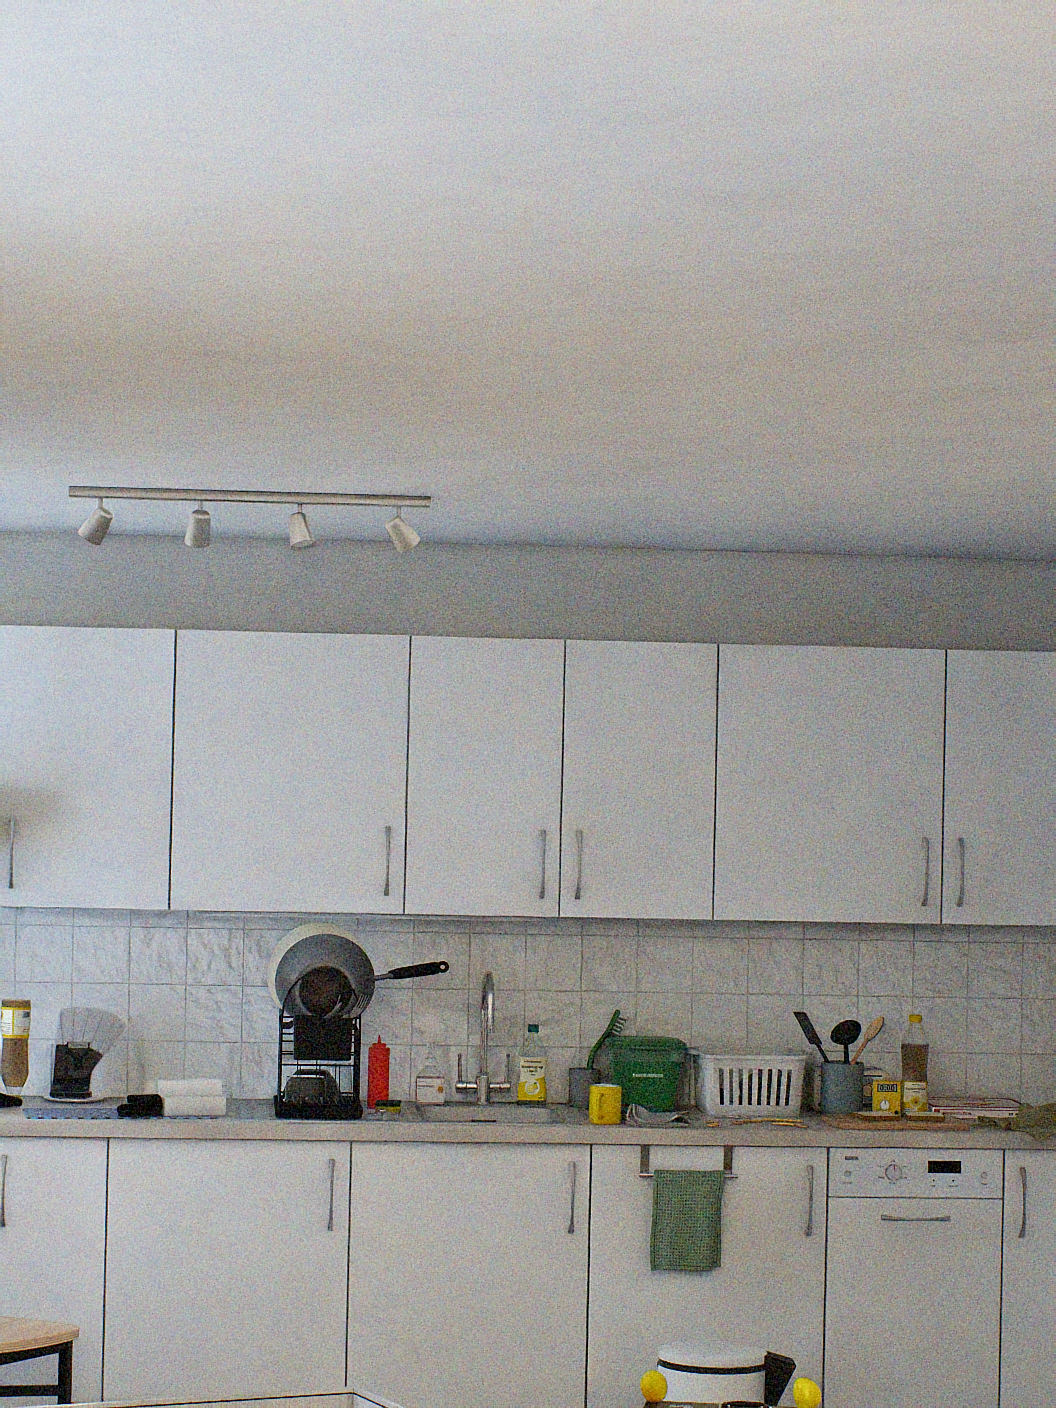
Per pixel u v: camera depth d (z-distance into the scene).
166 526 8.605
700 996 9.030
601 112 3.124
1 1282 8.287
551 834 8.690
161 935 8.909
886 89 2.991
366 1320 8.363
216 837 8.616
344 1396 7.585
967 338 4.646
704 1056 8.750
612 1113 8.472
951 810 8.782
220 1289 8.333
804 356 4.883
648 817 8.713
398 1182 8.376
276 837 8.629
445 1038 8.969
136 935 8.903
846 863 8.756
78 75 3.008
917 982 9.082
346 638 8.654
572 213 3.688
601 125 3.187
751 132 3.204
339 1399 7.579
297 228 3.832
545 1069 8.990
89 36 2.846
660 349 4.840
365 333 4.736
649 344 4.787
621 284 4.211
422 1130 8.364
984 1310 8.498
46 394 5.603
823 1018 9.058
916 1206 8.488
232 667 8.628
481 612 9.007
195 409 5.787
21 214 3.775
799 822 8.747
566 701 8.700
